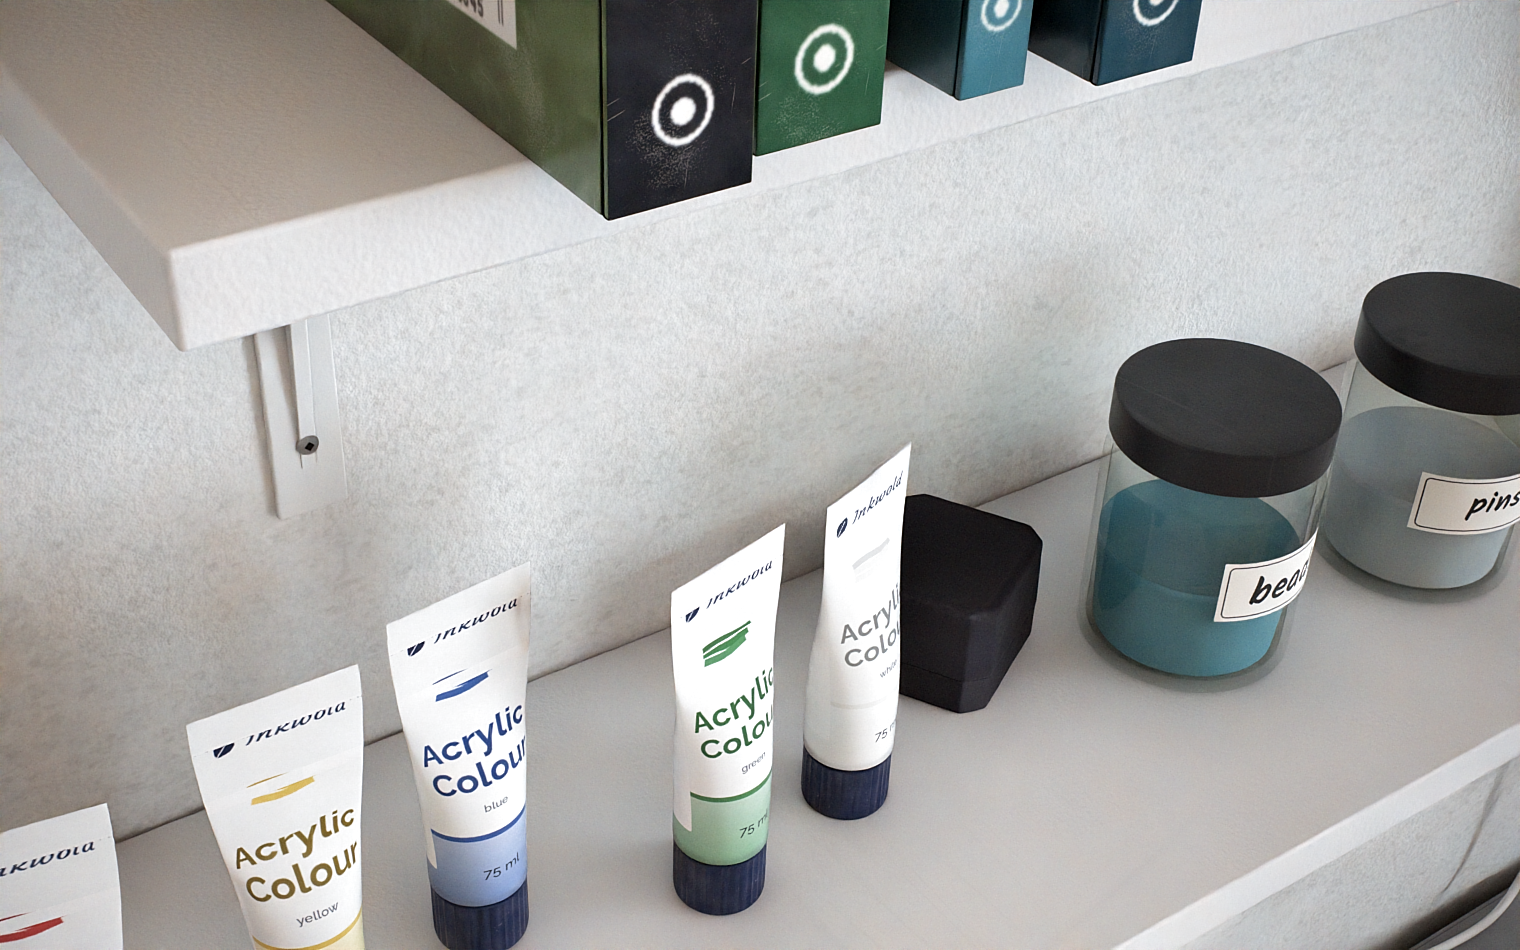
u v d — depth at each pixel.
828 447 0.699
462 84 0.331
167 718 0.591
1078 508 0.762
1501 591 0.727
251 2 0.370
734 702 0.545
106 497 0.540
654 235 0.604
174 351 0.529
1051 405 0.761
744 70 0.302
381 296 0.315
